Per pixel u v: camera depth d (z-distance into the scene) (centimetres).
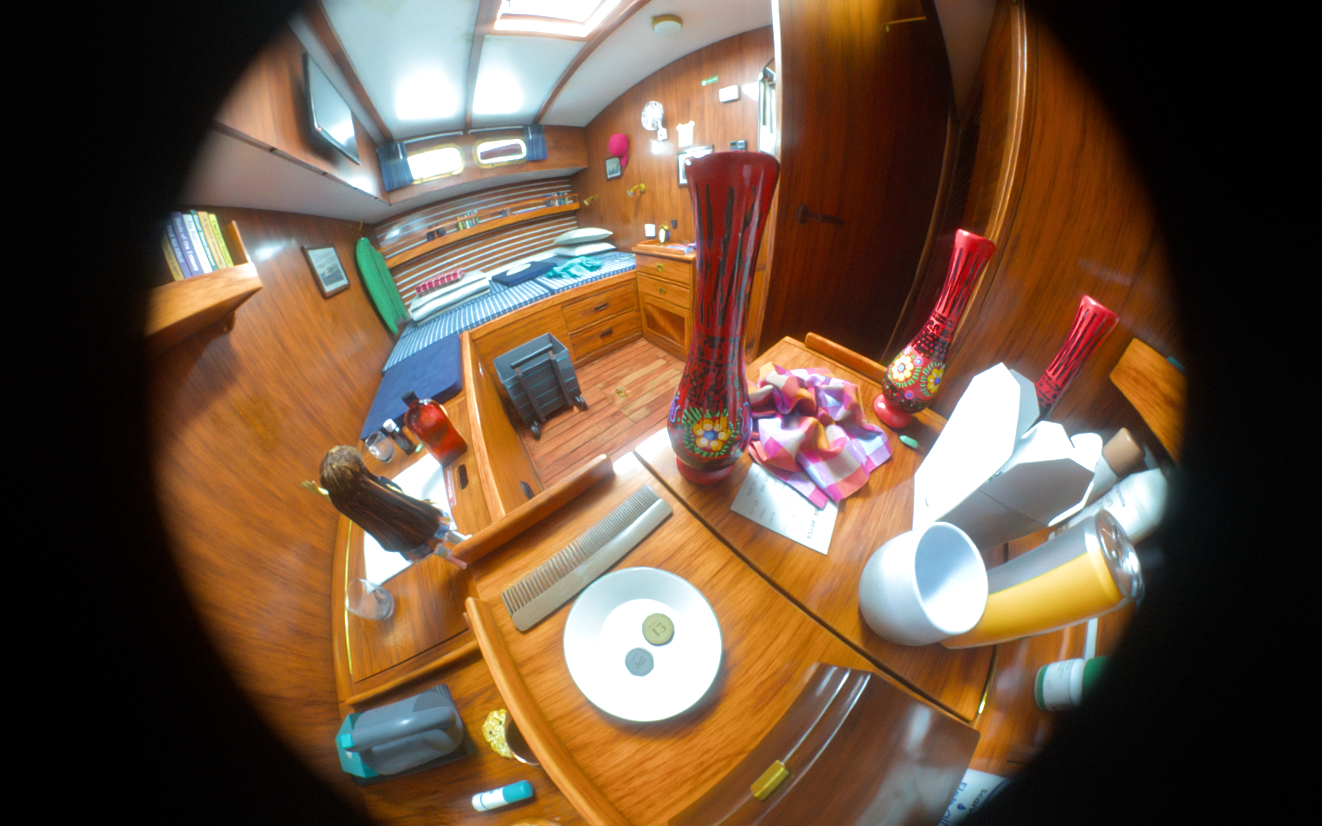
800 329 59.0
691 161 8.8
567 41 50.7
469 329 110.8
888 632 7.9
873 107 25.2
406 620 19.9
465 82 53.5
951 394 24.2
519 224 205.0
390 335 106.7
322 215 40.1
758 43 49.7
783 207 37.5
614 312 170.3
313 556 16.8
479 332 113.4
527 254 227.1
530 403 118.8
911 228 49.7
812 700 7.0
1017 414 6.8
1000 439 8.0
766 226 127.5
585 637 12.0
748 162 7.7
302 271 32.4
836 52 17.4
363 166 44.9
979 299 16.8
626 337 188.6
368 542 28.2
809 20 13.3
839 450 20.9
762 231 10.7
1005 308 14.0
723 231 10.3
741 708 8.4
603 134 149.5
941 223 48.1
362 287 79.8
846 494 19.9
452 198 142.5
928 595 9.6
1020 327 12.8
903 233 50.0
